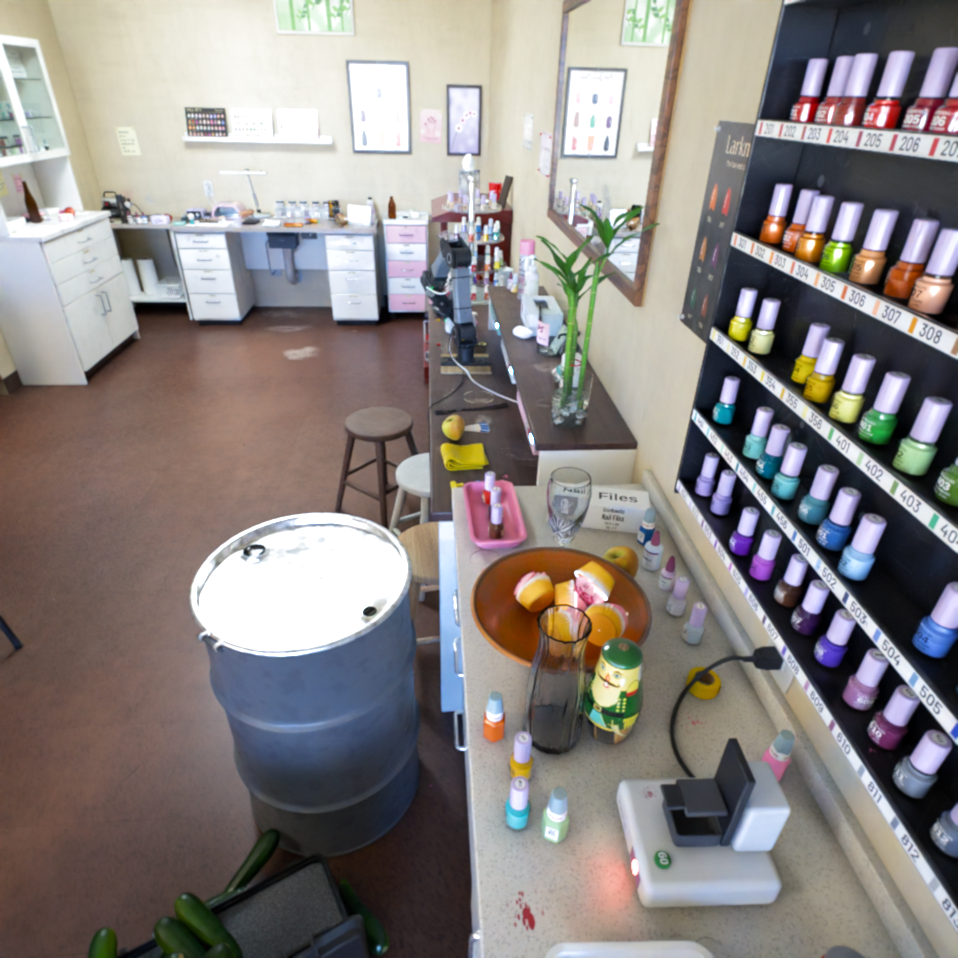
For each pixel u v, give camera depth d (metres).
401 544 1.481
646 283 1.415
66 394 3.895
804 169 0.806
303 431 3.552
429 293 2.533
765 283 0.898
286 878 1.421
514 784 0.723
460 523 1.285
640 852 0.686
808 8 0.728
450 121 4.907
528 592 1.004
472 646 1.000
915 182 0.623
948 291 0.551
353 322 5.167
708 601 1.093
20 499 2.907
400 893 1.519
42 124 4.003
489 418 2.022
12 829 1.626
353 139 4.913
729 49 1.010
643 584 1.138
